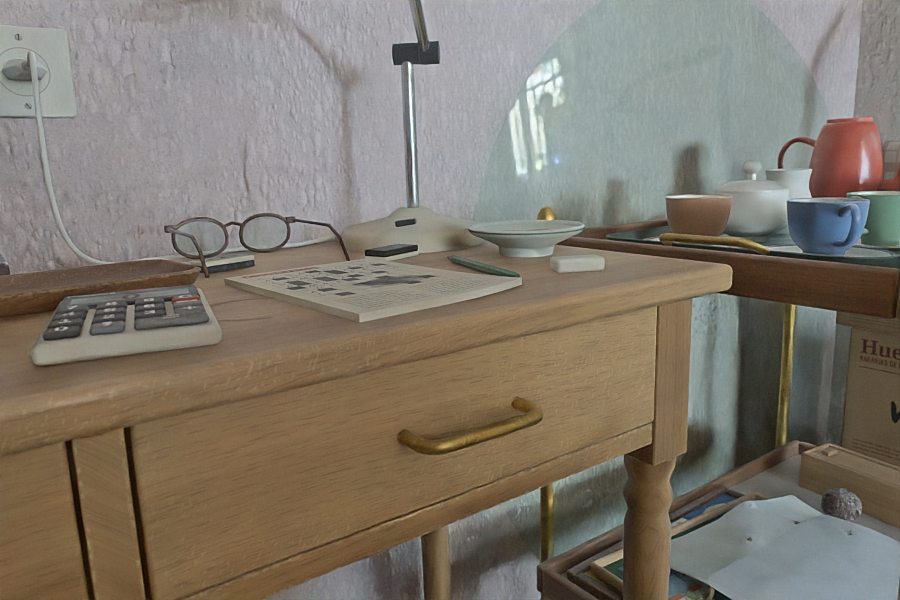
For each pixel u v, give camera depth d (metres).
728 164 1.295
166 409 0.310
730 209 0.732
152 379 0.307
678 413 0.581
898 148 1.056
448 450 0.397
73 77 0.658
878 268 0.511
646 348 0.542
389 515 0.419
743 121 1.303
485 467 0.460
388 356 0.376
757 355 1.453
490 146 0.961
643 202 1.169
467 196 0.951
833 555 0.863
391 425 0.410
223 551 0.359
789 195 0.862
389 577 0.966
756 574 0.824
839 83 1.490
